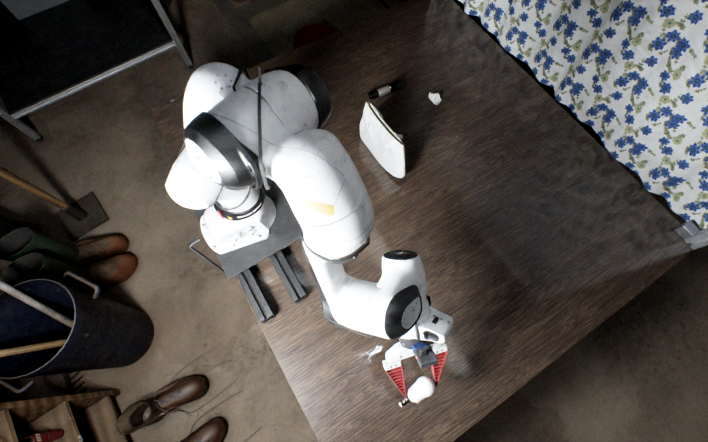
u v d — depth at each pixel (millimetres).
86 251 1688
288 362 982
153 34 2076
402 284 659
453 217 1158
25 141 2049
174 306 1725
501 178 1216
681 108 1012
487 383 975
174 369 1621
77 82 1932
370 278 1076
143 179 1977
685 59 954
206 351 1653
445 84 1365
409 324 645
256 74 1360
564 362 1674
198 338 1673
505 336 1022
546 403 1607
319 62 1390
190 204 730
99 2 2163
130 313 1528
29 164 1994
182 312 1716
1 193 1924
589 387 1636
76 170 1987
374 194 1182
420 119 1300
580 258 1116
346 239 501
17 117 1881
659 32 977
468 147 1260
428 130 1283
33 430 1231
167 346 1657
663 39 982
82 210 1859
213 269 1798
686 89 978
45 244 1480
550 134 1290
